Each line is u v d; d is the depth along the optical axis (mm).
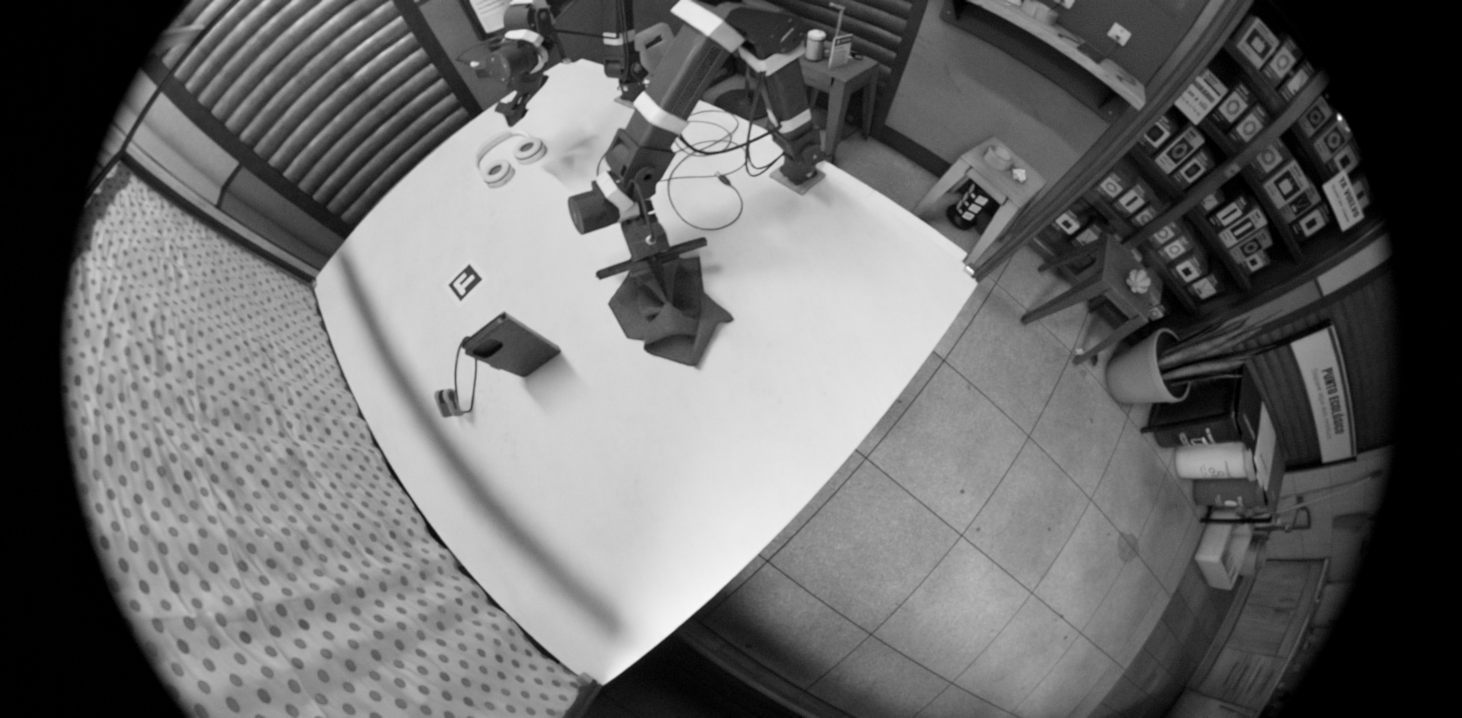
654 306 622
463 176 748
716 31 287
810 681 1023
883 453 1255
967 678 973
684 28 311
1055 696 868
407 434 576
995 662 982
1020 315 1385
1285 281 396
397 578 368
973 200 1341
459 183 742
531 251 671
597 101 798
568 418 581
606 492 548
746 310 624
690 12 291
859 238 659
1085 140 878
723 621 1106
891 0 948
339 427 497
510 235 685
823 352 601
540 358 583
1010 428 1258
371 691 178
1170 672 716
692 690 826
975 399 1295
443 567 475
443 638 344
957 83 1096
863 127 1604
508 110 513
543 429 577
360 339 635
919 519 1184
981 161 1074
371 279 679
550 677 420
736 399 584
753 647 1074
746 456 560
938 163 1516
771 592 1133
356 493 431
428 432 577
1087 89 699
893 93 1351
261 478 258
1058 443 1229
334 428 483
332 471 412
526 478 555
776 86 421
